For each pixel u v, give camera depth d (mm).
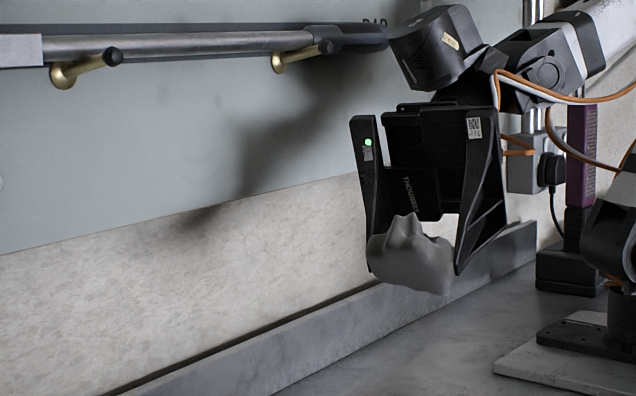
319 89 880
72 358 708
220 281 839
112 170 680
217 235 830
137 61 691
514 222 1358
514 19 1219
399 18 986
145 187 709
